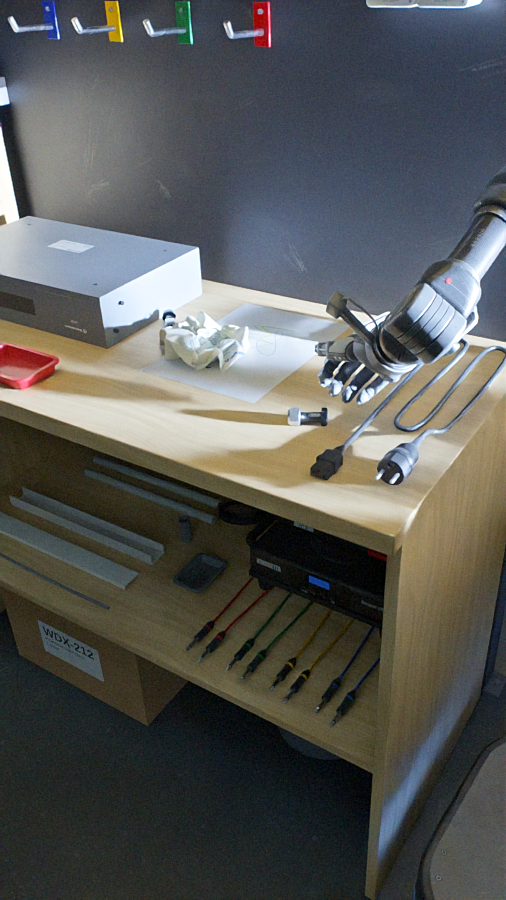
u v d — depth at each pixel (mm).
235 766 1569
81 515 1715
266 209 1393
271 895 1358
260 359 1252
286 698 1293
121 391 1184
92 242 1484
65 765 1587
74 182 1610
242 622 1451
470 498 1135
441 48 1111
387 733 1105
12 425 1816
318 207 1335
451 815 1203
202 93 1352
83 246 1466
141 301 1345
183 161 1440
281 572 1449
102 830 1469
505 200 910
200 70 1333
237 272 1494
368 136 1229
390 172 1238
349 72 1198
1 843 1456
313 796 1509
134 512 1738
